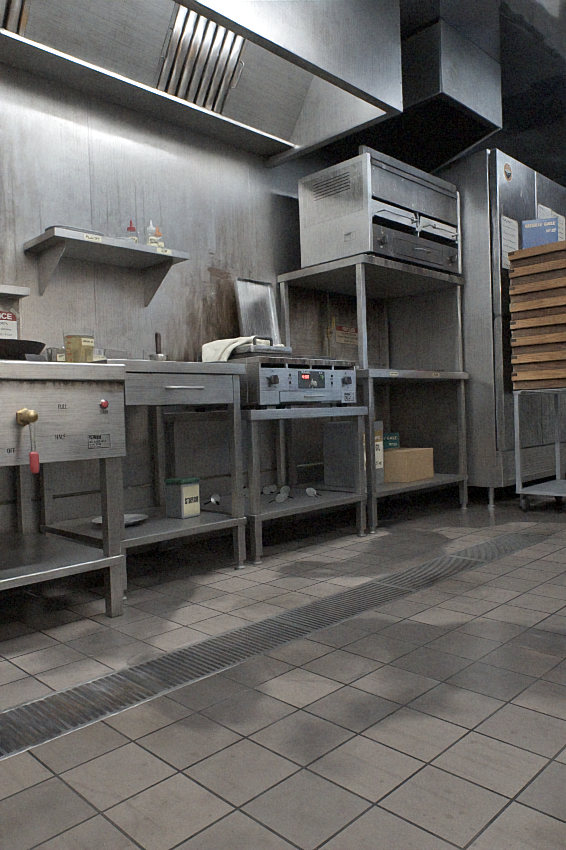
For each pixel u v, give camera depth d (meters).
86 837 0.919
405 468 3.413
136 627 1.827
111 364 1.887
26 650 1.675
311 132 3.175
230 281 3.204
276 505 2.761
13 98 2.440
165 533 2.207
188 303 3.018
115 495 1.935
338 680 1.422
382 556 2.594
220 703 1.329
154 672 1.499
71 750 1.162
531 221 3.482
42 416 1.755
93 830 0.934
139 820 0.954
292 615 1.882
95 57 2.497
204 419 2.692
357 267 3.048
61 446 1.793
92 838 0.917
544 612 1.834
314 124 3.159
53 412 1.778
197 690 1.396
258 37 2.207
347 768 1.073
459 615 1.833
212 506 2.797
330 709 1.286
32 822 0.958
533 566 2.353
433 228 3.419
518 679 1.395
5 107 2.418
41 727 1.252
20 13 2.279
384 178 3.156
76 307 2.615
